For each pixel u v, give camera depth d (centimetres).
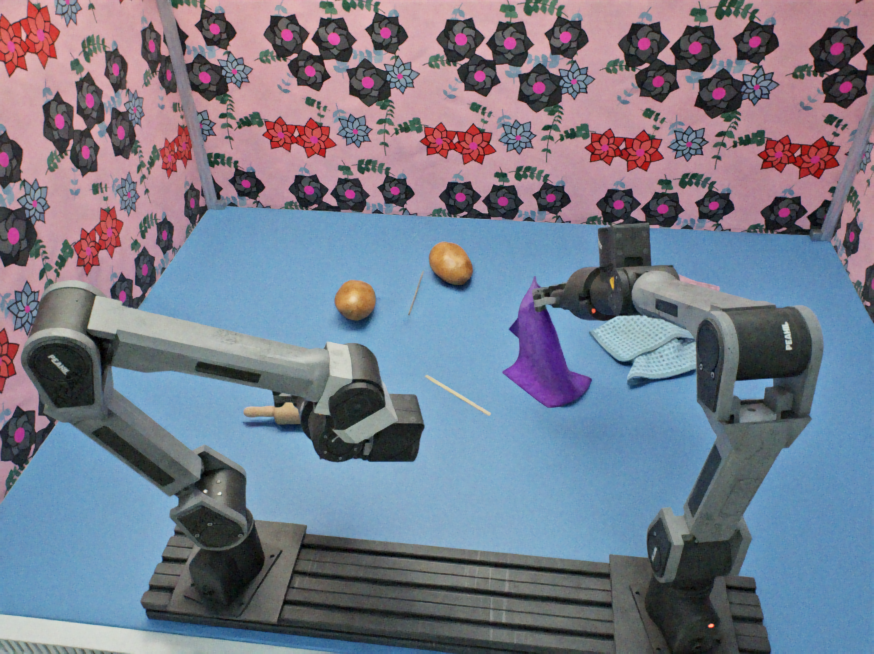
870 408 118.5
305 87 150.9
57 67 113.3
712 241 156.8
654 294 79.2
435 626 87.1
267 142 159.9
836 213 152.3
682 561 76.7
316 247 157.5
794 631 90.0
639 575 91.1
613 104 145.2
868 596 93.4
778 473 108.7
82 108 120.3
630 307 86.9
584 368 126.9
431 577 92.0
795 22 131.7
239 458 112.7
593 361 128.3
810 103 140.4
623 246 92.3
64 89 115.4
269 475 110.1
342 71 147.8
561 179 156.8
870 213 138.9
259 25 144.0
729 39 134.9
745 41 134.8
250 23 143.9
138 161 138.8
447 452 112.9
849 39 132.4
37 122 109.5
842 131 143.0
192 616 91.1
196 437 116.2
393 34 141.9
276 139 159.1
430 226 163.3
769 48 135.1
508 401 121.1
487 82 145.5
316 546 96.3
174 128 152.0
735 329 59.8
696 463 110.5
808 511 103.5
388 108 151.5
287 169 163.5
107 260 130.5
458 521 103.2
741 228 158.9
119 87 130.7
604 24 136.0
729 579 91.1
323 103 152.6
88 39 120.7
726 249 154.3
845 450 111.9
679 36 135.7
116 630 91.9
